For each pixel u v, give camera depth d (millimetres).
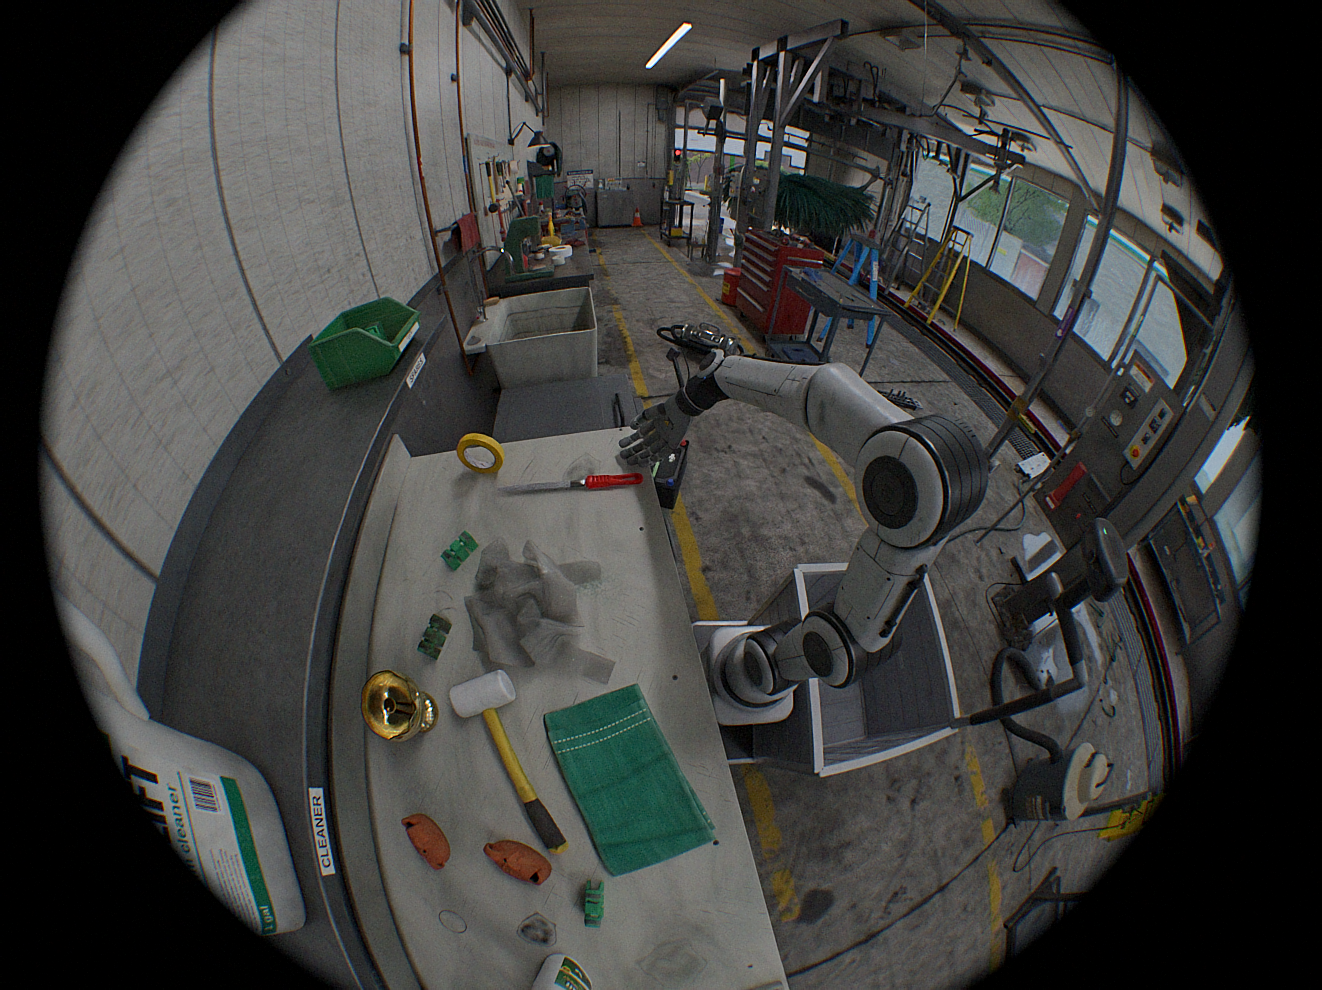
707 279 4332
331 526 214
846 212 5014
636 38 2344
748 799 883
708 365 604
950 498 196
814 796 854
